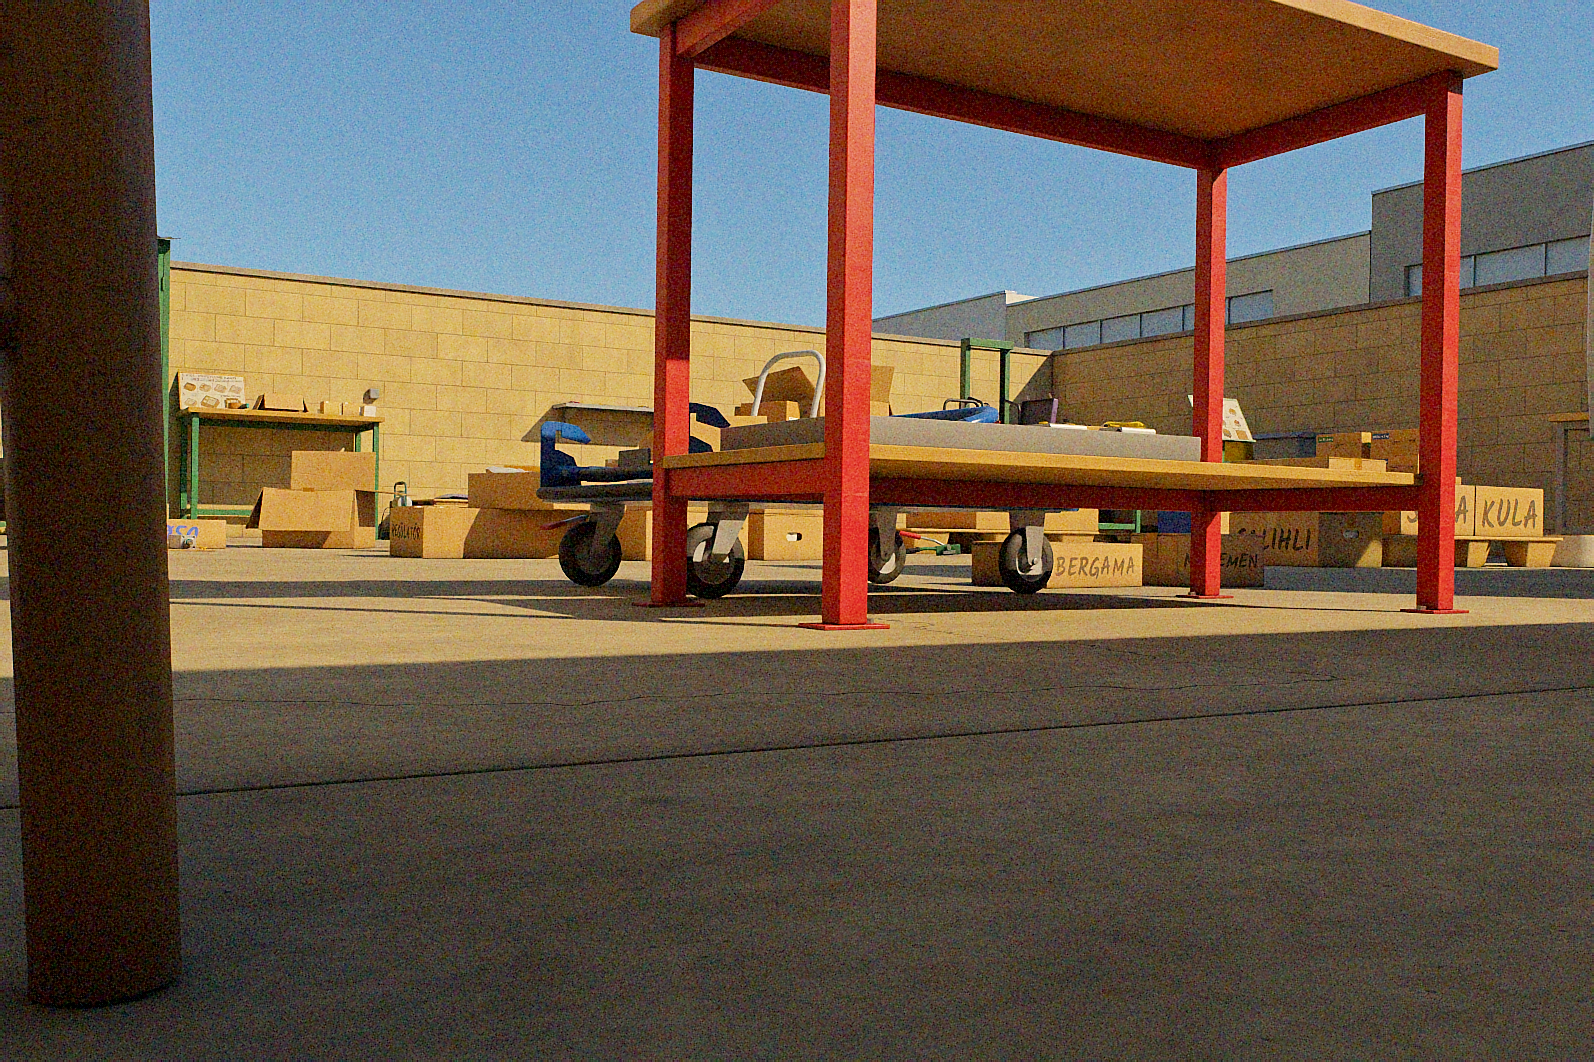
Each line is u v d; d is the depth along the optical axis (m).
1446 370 2.197
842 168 1.630
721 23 1.913
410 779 0.627
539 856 0.484
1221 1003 0.343
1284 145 2.469
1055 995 0.347
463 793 0.596
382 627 1.548
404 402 10.814
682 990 0.346
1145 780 0.654
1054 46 2.116
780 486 1.762
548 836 0.516
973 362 13.619
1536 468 9.774
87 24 0.327
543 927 0.399
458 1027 0.318
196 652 1.218
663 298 2.044
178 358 9.991
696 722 0.826
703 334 12.121
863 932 0.399
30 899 0.329
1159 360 12.867
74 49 0.326
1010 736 0.789
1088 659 1.287
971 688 1.031
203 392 9.993
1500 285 9.995
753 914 0.416
